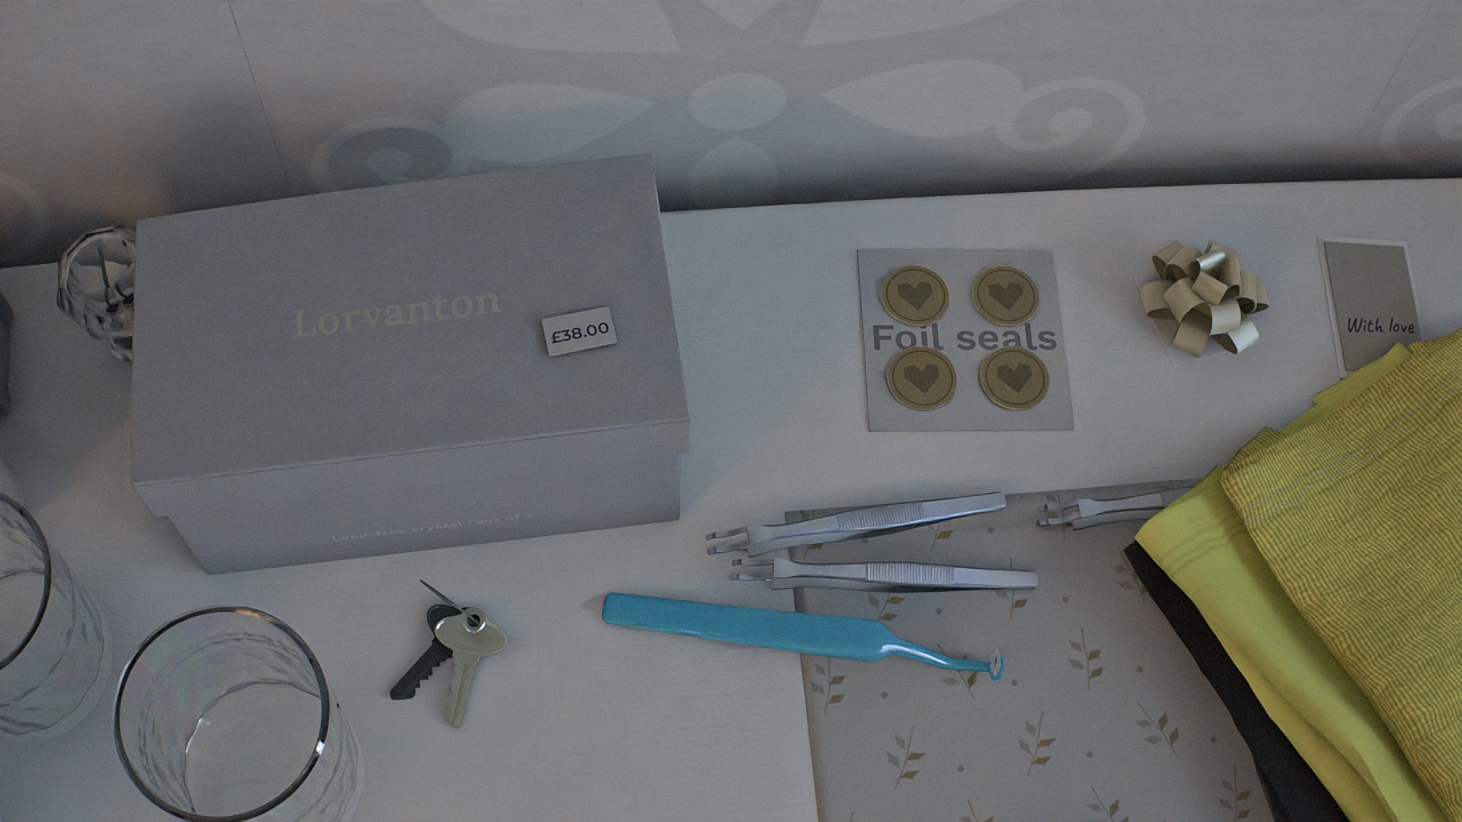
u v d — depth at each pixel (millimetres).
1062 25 727
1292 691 665
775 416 753
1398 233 805
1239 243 799
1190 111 794
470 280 656
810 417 753
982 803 681
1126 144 817
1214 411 760
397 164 780
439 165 784
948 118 787
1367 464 729
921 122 788
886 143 802
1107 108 788
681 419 634
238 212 668
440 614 706
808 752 689
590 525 722
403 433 628
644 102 756
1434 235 805
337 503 665
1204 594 684
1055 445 751
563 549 724
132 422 627
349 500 664
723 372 762
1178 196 809
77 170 752
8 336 755
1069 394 760
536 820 674
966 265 787
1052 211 803
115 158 748
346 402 633
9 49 666
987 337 771
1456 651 670
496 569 720
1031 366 764
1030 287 781
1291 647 685
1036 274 786
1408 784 655
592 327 647
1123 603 719
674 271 783
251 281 654
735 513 733
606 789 681
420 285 655
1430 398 736
